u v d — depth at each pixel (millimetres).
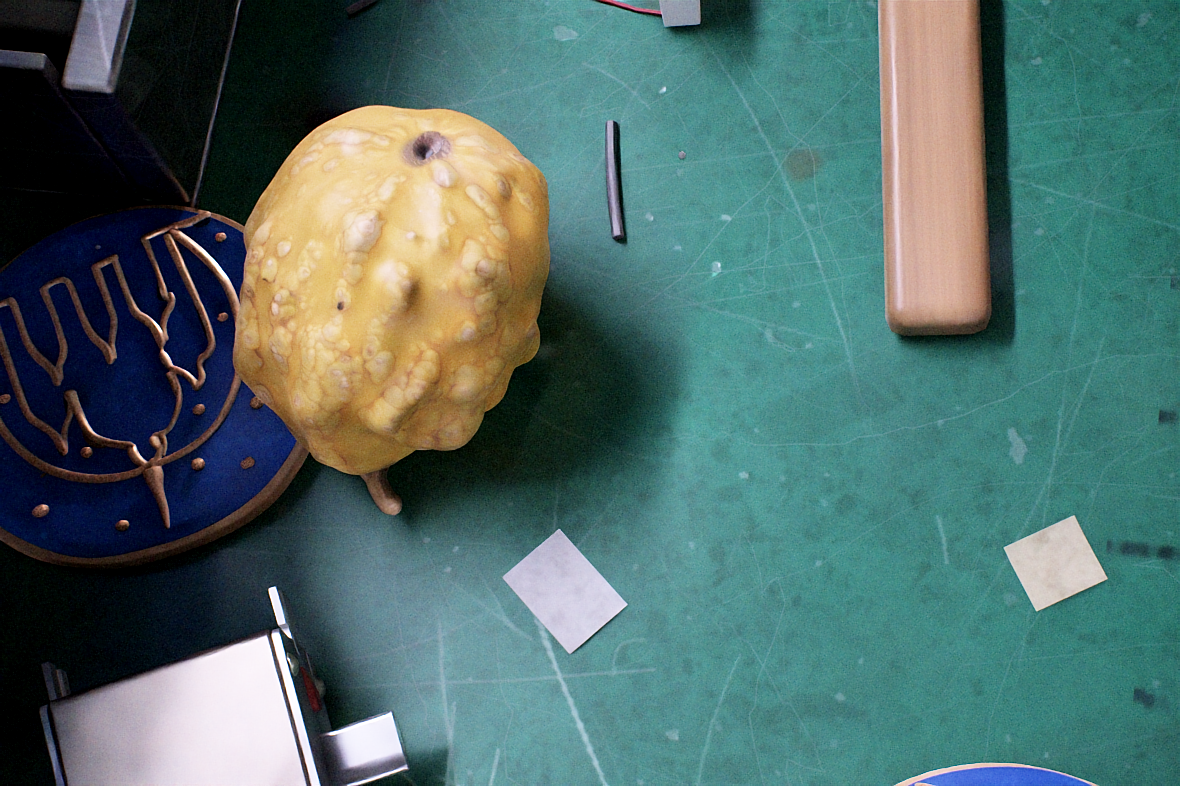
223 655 462
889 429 491
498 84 529
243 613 496
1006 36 517
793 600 482
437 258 449
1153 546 476
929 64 503
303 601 495
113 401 507
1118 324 492
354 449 472
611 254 512
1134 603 473
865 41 521
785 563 485
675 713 477
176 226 518
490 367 460
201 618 497
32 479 504
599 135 521
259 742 456
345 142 461
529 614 488
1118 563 476
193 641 495
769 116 518
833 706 474
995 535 481
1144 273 495
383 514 499
